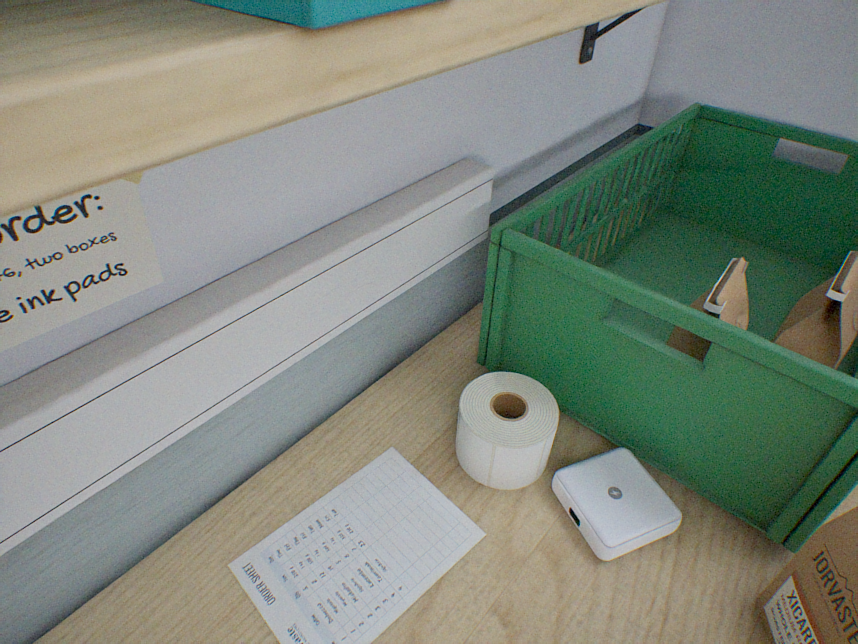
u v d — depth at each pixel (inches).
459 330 32.04
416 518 22.73
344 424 26.53
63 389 14.75
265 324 19.06
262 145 17.94
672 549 21.94
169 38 4.76
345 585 20.56
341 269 20.87
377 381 28.79
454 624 19.62
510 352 27.75
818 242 36.38
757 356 18.72
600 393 24.92
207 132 4.90
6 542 15.04
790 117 36.29
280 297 19.05
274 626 19.40
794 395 18.88
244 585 20.48
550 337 25.40
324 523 22.47
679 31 38.20
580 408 26.23
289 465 24.67
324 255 20.03
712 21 36.64
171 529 22.47
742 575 21.16
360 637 19.18
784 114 36.43
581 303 23.27
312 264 19.63
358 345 27.00
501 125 28.30
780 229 37.58
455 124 25.31
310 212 20.83
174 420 17.78
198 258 17.94
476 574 21.03
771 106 36.71
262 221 19.28
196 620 19.54
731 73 37.33
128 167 4.51
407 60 6.38
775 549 22.00
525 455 22.44
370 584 20.61
